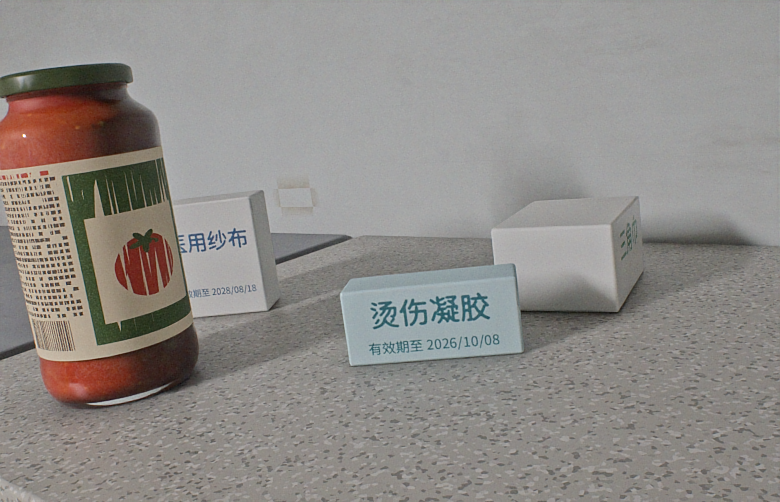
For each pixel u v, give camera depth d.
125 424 0.366
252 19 0.808
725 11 0.515
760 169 0.524
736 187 0.536
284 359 0.428
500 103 0.641
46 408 0.402
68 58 1.059
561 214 0.465
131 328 0.384
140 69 0.957
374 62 0.717
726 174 0.539
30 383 0.447
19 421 0.389
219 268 0.529
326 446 0.314
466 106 0.663
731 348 0.357
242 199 0.517
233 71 0.846
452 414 0.328
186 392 0.397
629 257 0.459
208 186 0.923
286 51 0.787
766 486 0.244
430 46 0.673
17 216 0.375
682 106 0.547
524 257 0.445
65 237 0.369
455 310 0.386
